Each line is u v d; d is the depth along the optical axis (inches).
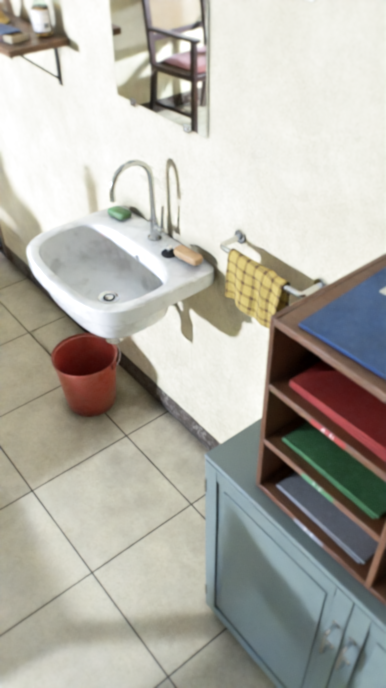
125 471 88.59
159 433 93.88
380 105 43.68
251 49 51.04
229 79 54.60
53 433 94.08
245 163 57.68
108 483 87.06
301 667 57.54
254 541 53.80
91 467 89.19
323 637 47.68
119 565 77.67
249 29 50.28
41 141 91.64
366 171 47.09
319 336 37.73
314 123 49.11
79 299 64.43
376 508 41.60
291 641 56.78
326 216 52.39
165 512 83.41
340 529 46.97
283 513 49.37
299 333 38.28
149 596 74.59
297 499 49.03
